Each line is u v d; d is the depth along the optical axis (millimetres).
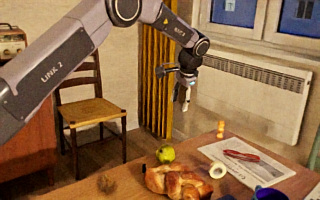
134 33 2612
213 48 2196
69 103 2329
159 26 618
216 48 2173
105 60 2516
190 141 1199
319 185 947
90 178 954
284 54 1731
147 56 2587
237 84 1972
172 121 2492
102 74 2539
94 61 2456
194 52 732
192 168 1022
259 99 1859
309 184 956
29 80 422
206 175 986
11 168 1802
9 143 1749
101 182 928
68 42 455
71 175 2200
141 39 2677
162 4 591
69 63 466
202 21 2299
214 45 2182
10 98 405
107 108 2256
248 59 1877
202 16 2289
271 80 1832
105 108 2256
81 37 469
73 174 2212
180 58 780
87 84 2480
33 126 1808
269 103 1808
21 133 1775
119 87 2688
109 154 2485
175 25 643
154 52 2439
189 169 936
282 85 1780
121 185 925
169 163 1047
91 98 2544
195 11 2304
